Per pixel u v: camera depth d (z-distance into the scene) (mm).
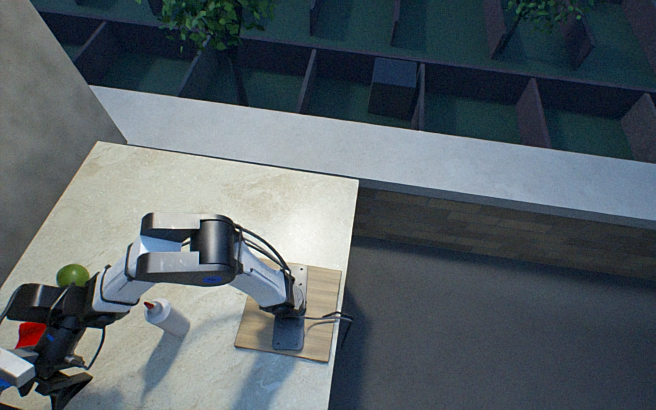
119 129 1429
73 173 1148
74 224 937
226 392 752
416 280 1745
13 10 881
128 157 1058
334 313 823
